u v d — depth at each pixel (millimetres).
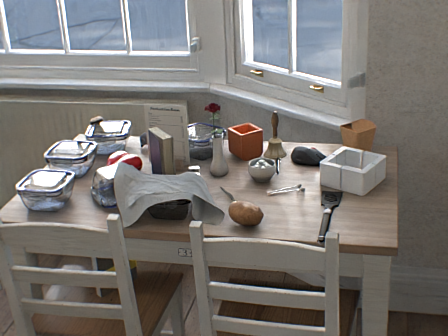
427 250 2824
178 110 2398
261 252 1793
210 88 3144
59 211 2230
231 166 2476
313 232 2042
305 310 2207
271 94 2979
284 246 1767
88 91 3353
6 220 2192
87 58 3330
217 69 3153
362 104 2644
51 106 3290
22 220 2188
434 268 2848
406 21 2485
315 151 2465
